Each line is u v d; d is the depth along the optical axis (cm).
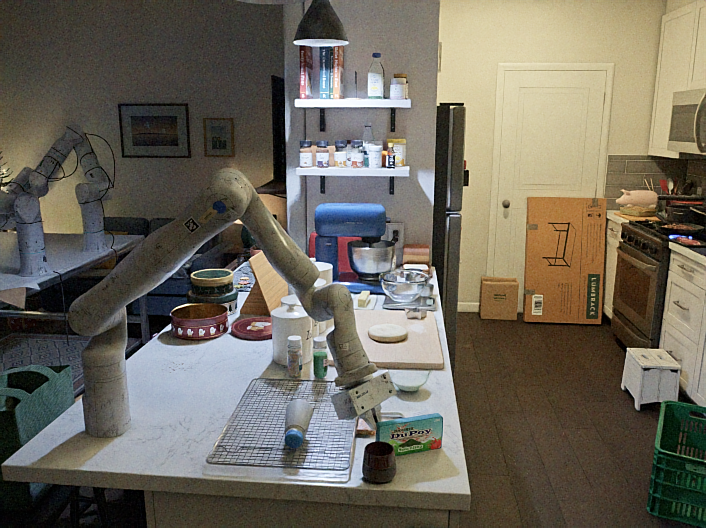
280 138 340.2
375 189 296.4
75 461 126.4
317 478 121.1
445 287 312.0
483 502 263.3
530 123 492.1
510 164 500.8
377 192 296.6
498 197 507.8
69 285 469.2
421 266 284.8
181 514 125.6
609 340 462.5
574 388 377.9
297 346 167.0
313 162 283.5
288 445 128.8
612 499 265.2
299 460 127.6
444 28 482.2
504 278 519.7
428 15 276.2
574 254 493.4
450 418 146.2
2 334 468.5
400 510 120.5
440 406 152.4
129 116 520.9
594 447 308.4
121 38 507.8
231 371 173.3
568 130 490.5
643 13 465.9
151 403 153.1
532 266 497.2
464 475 122.3
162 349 189.7
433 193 294.2
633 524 248.3
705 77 394.3
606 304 492.2
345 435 138.0
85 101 522.8
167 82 512.5
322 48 264.9
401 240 297.1
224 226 117.1
